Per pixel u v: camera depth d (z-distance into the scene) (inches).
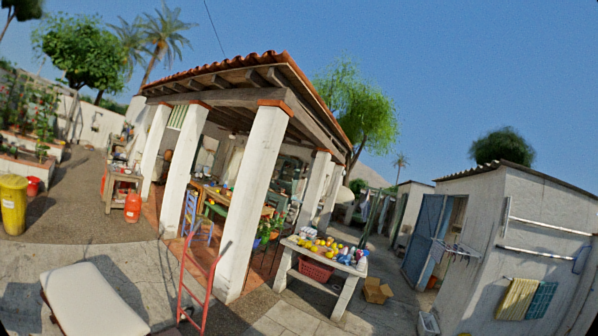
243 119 169.89
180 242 91.27
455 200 114.70
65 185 68.66
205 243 103.06
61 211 47.96
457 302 46.07
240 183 65.63
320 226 194.83
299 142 233.31
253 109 134.83
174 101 112.64
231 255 60.99
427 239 109.17
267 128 65.30
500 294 32.66
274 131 66.65
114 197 87.44
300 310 67.22
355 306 76.18
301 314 64.47
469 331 33.79
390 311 72.55
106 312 17.37
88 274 22.34
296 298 76.09
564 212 23.36
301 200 225.64
